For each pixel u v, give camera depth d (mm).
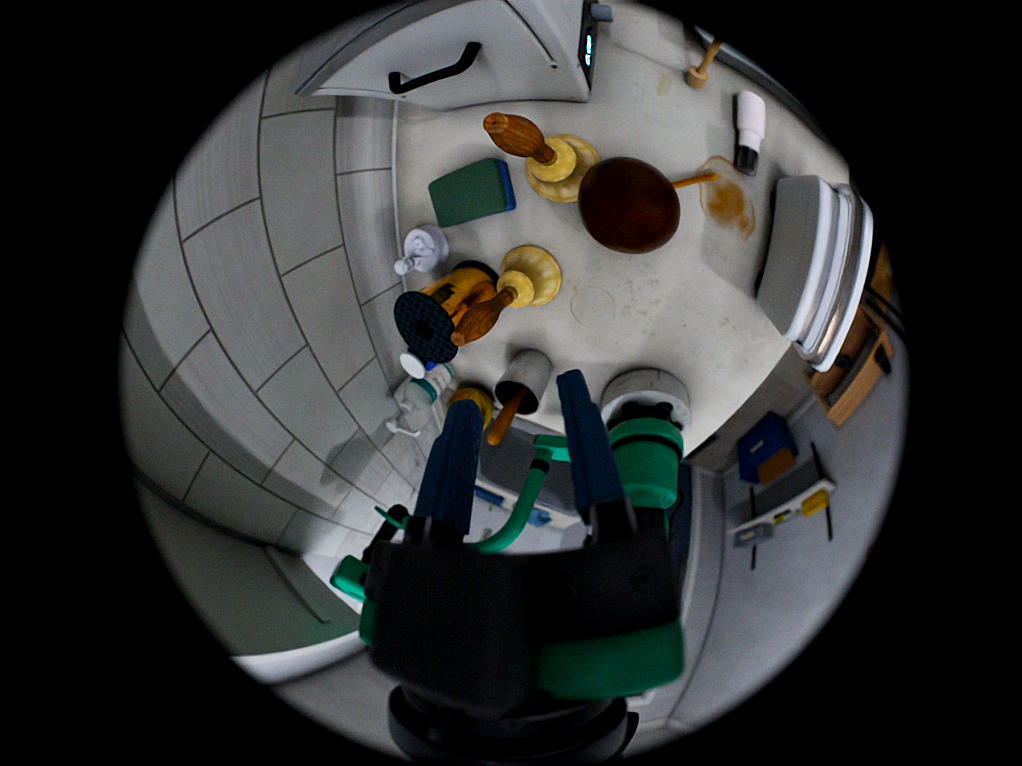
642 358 280
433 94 87
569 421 71
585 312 274
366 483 409
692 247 164
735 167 78
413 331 248
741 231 121
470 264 284
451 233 265
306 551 232
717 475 1453
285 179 88
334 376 278
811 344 75
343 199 173
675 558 1029
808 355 71
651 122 92
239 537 101
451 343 236
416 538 53
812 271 50
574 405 75
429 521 58
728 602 544
